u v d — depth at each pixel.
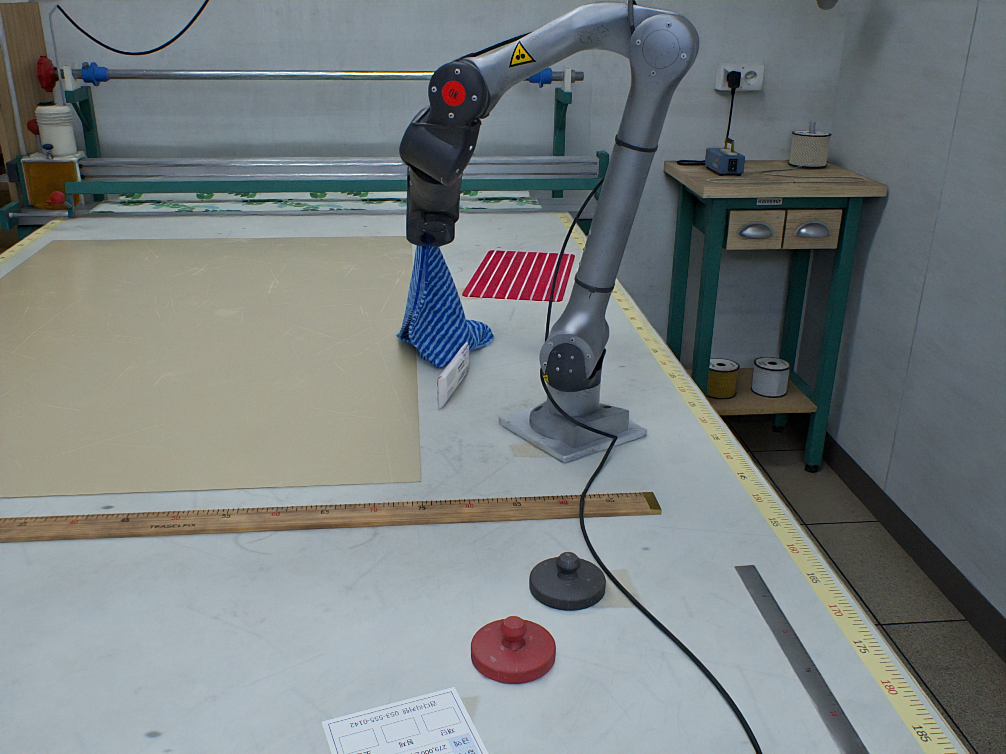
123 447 1.109
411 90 2.659
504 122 2.719
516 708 0.717
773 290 3.007
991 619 2.094
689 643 0.791
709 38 2.687
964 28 2.140
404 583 0.866
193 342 1.437
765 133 2.809
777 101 2.776
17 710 0.709
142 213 2.246
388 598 0.844
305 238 2.036
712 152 2.620
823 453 2.930
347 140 2.694
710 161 2.637
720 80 2.691
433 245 1.302
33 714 0.705
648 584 0.869
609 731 0.696
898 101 2.435
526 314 1.585
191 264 1.836
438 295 1.359
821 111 2.800
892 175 2.475
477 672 0.755
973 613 2.161
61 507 0.984
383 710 0.712
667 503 1.007
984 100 2.074
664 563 0.901
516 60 1.002
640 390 1.290
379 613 0.824
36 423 1.166
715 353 3.072
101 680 0.741
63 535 0.924
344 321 1.535
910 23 2.367
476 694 0.731
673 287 2.881
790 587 0.868
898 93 2.434
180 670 0.753
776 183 2.485
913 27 2.354
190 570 0.881
